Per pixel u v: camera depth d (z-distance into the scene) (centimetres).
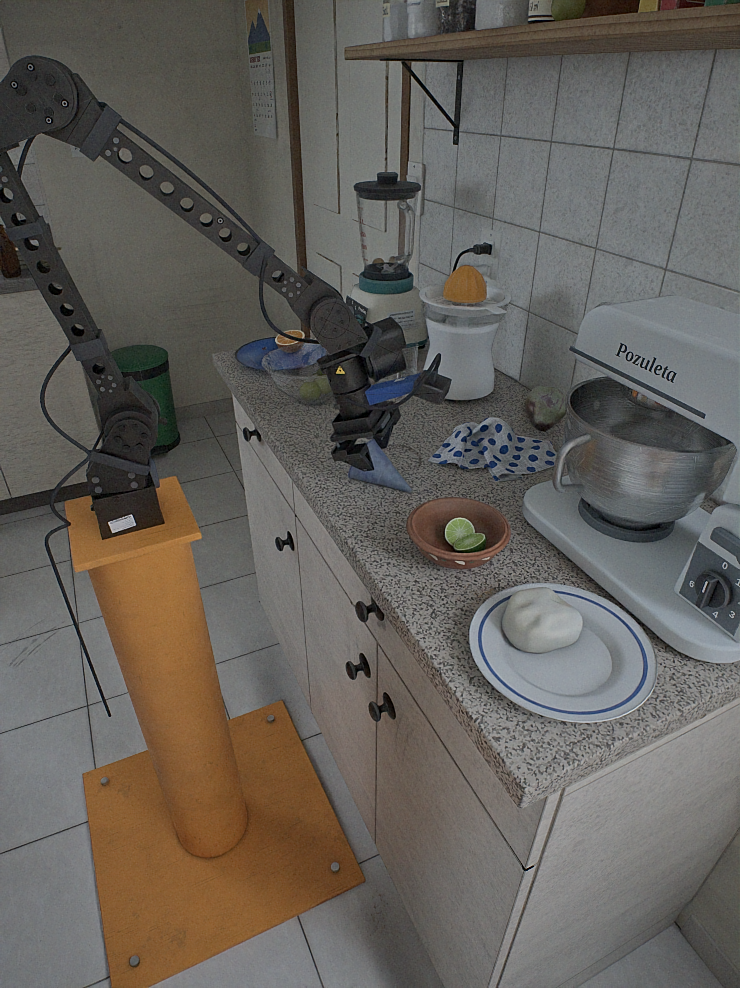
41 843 138.8
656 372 66.9
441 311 113.4
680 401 65.0
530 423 115.3
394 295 137.9
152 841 138.4
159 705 106.0
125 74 233.6
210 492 260.4
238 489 262.2
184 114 248.9
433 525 85.1
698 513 85.3
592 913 89.3
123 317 279.0
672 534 81.3
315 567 118.7
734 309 83.2
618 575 74.6
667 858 91.6
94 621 198.0
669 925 123.1
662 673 66.4
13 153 231.0
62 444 236.6
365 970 118.6
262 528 158.3
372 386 90.1
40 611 201.7
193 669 105.3
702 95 79.6
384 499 94.5
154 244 269.1
